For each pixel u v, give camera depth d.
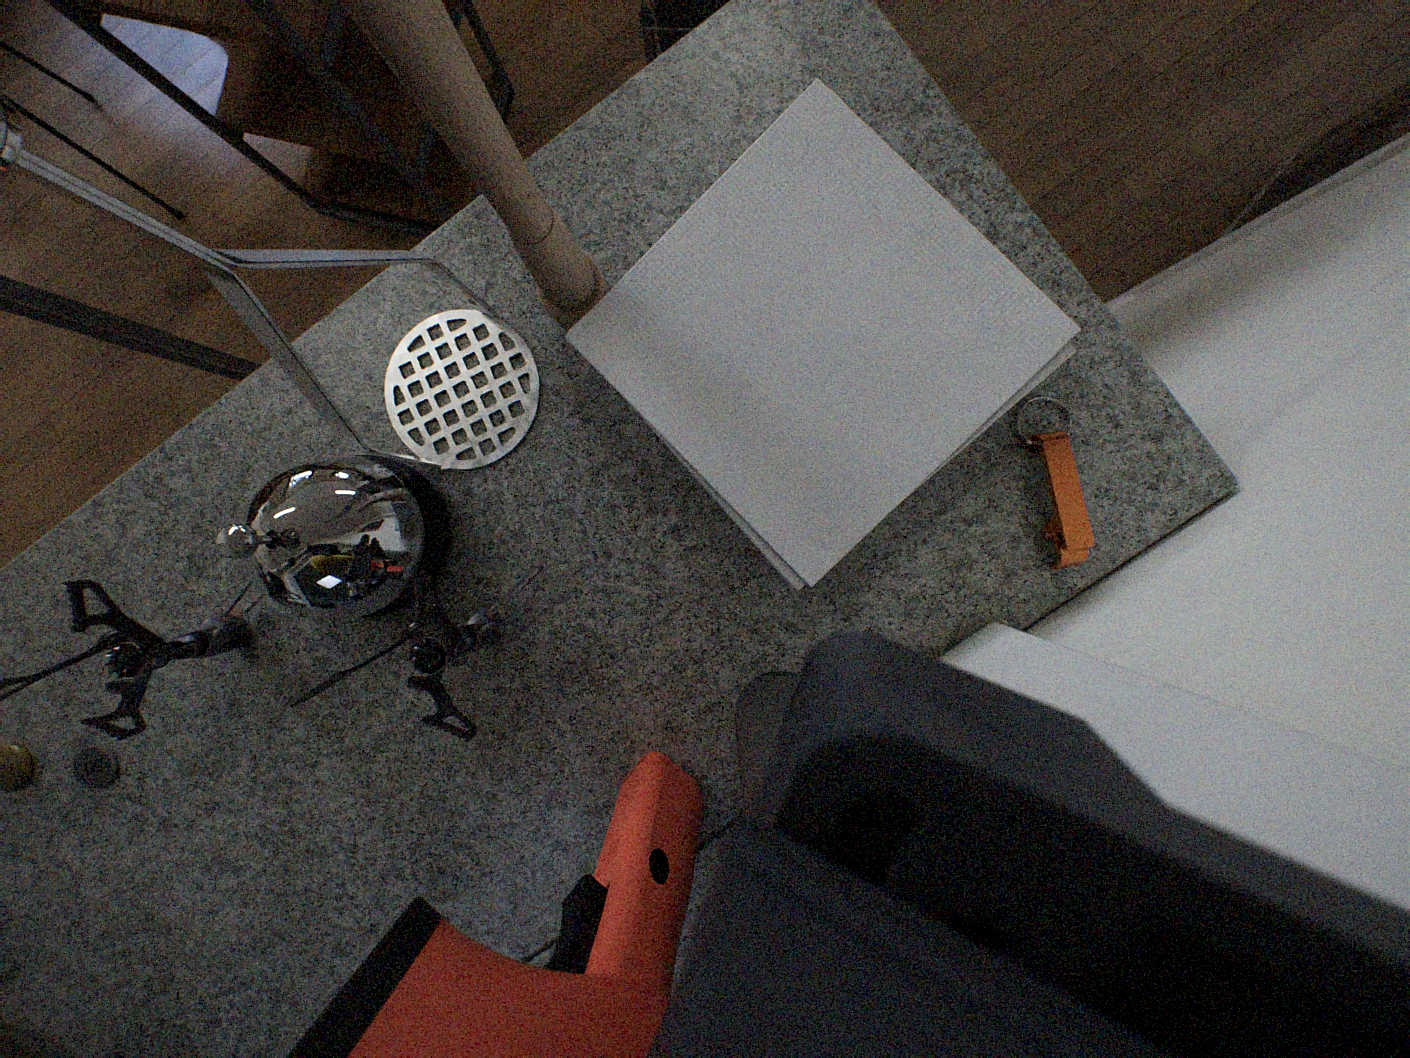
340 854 0.214
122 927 0.221
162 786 0.219
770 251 0.173
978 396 0.169
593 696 0.206
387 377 0.210
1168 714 0.110
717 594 0.203
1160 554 0.188
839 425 0.172
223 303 1.178
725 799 0.203
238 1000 0.217
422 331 0.209
